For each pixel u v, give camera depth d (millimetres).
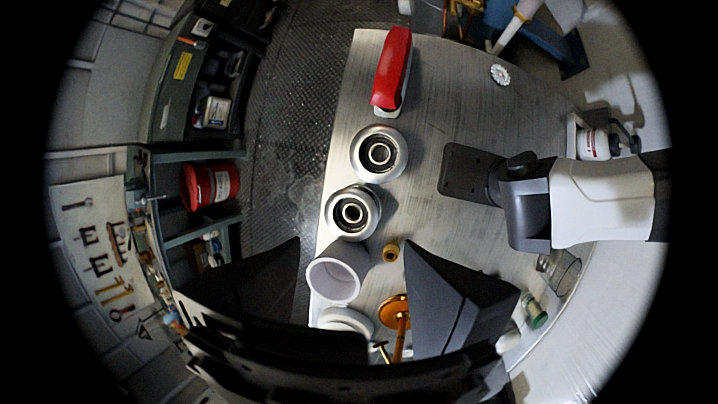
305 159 1283
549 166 101
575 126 153
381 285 300
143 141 530
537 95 196
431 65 242
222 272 55
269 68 1277
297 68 1224
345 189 254
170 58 459
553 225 90
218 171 1223
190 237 909
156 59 505
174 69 531
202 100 972
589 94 119
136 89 479
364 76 267
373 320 313
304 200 1319
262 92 1311
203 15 534
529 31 166
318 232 313
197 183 991
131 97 458
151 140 546
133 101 493
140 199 446
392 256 259
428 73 245
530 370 107
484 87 226
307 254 1369
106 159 361
